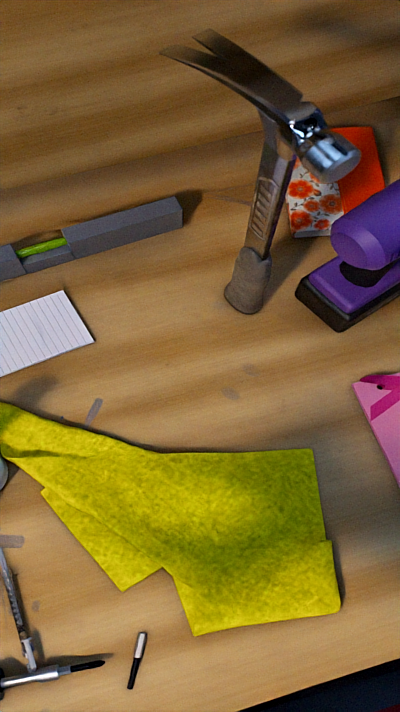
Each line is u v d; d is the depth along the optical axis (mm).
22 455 655
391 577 622
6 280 725
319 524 635
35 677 578
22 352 690
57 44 554
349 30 641
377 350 699
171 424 670
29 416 658
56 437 653
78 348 698
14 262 692
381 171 754
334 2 600
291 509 634
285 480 647
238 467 648
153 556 611
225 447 663
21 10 513
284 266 733
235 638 604
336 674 595
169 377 688
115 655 599
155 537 618
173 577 618
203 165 778
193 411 675
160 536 620
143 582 619
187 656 599
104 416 673
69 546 630
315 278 650
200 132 729
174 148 744
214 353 697
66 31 544
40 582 619
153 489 639
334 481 652
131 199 762
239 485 635
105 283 725
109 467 648
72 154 702
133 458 647
